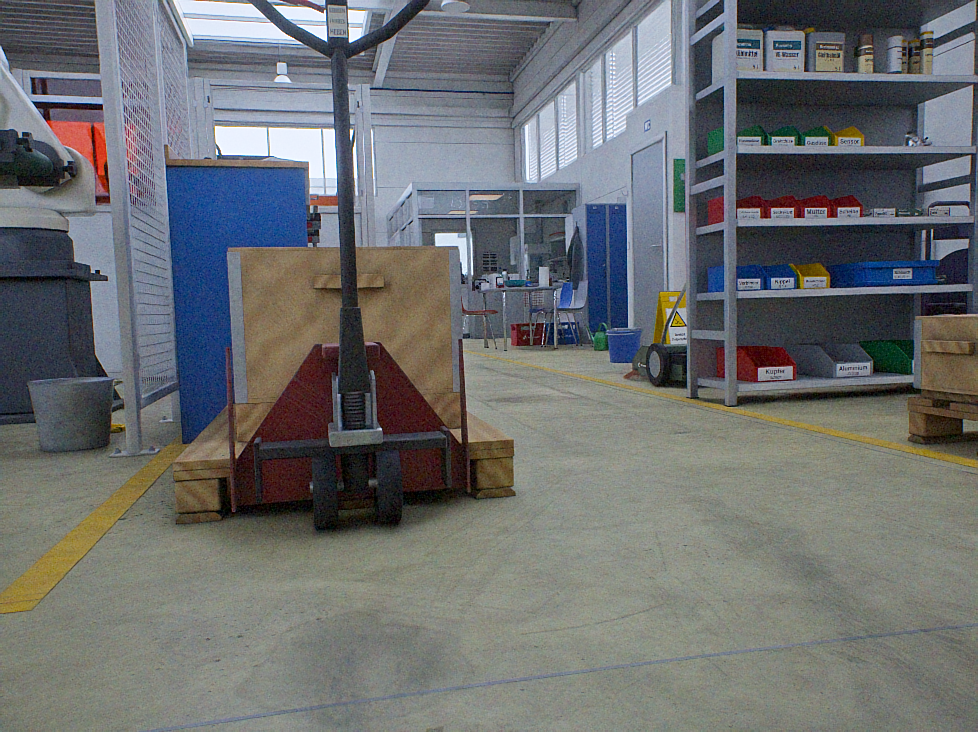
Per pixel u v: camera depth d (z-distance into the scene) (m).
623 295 10.175
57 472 2.470
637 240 7.758
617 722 0.882
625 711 0.905
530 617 1.184
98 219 5.576
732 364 3.536
